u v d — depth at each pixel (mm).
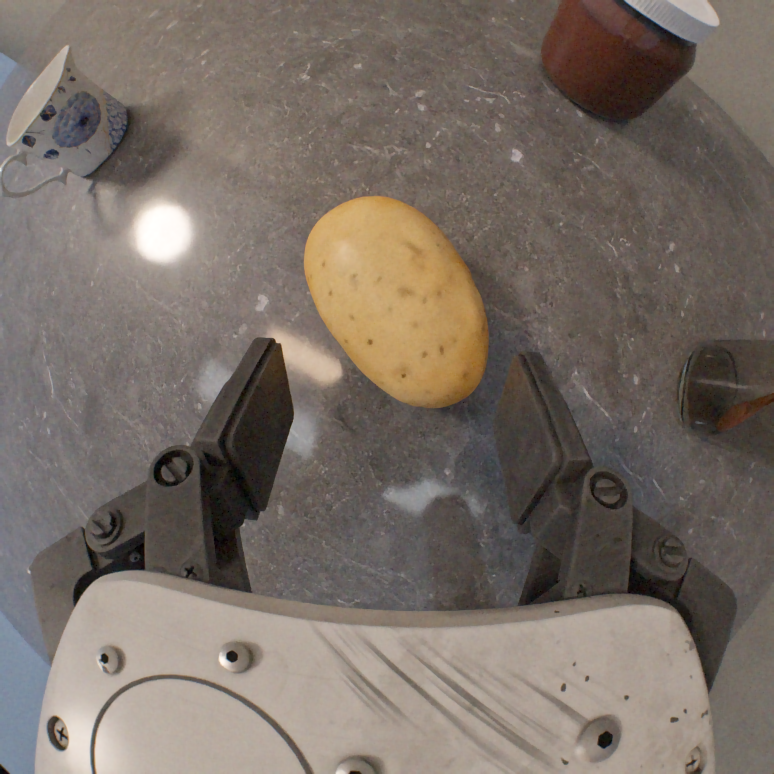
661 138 152
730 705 540
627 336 170
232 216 172
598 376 173
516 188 164
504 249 168
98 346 184
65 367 187
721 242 158
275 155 167
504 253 169
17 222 177
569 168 161
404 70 158
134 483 193
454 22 150
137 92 162
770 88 86
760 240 153
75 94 101
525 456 78
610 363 172
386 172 166
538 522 70
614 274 166
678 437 174
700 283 163
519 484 80
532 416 76
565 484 65
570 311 170
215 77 160
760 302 159
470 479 182
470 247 169
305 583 194
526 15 145
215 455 63
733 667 706
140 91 162
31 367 190
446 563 188
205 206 172
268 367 83
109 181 171
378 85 160
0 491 212
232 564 63
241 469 68
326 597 194
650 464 177
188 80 161
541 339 173
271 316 177
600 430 176
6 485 209
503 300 171
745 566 183
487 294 171
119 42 153
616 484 60
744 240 155
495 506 183
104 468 194
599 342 171
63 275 180
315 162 167
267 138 166
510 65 153
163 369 183
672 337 168
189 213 172
